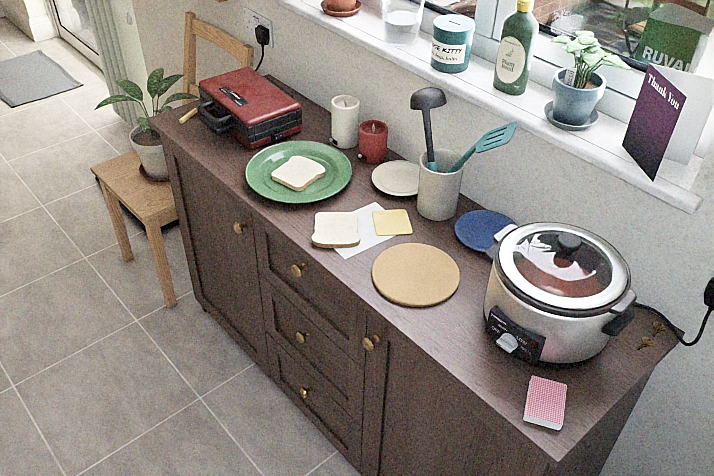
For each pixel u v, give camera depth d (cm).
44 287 246.7
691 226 119.3
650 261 129.5
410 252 142.6
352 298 140.7
